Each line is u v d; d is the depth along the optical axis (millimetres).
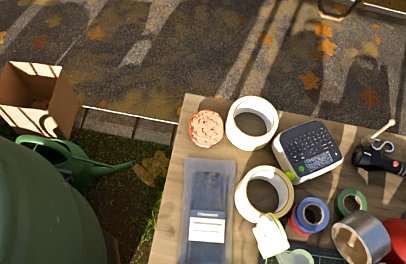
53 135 1440
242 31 1842
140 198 1408
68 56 1688
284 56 1792
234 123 637
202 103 709
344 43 1872
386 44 1903
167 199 618
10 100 1370
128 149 1501
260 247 575
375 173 672
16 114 1279
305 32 1880
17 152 529
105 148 1494
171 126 1567
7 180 433
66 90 1392
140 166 1466
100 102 1584
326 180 657
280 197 625
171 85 1659
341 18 1917
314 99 1690
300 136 635
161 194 1427
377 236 519
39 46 1699
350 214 573
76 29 1766
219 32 1826
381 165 639
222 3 1923
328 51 1830
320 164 619
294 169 608
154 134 1543
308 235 608
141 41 1760
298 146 625
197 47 1770
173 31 1805
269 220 498
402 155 694
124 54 1717
